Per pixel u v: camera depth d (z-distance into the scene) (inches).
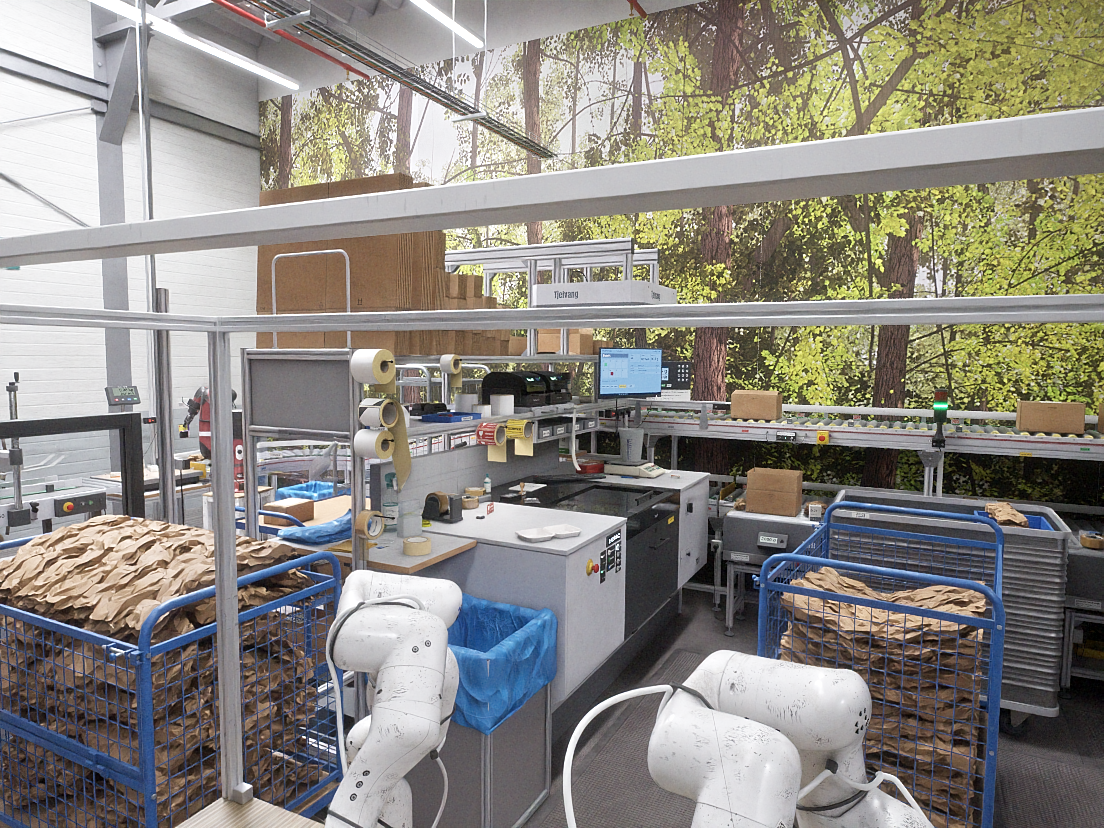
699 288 216.74
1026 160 10.24
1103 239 170.94
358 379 101.14
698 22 211.35
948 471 189.43
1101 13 168.17
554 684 113.97
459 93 251.19
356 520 102.77
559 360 160.22
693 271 217.22
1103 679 144.34
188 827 54.33
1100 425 162.37
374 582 39.62
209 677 83.19
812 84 198.18
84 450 240.66
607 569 126.67
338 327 49.11
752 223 208.22
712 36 209.77
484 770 96.87
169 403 140.38
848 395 199.48
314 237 17.42
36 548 96.63
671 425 199.53
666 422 200.16
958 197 184.05
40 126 224.37
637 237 224.68
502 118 243.97
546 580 113.31
